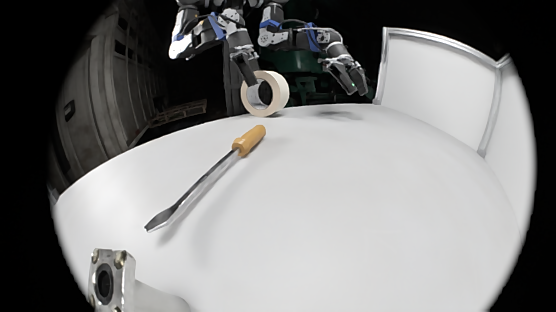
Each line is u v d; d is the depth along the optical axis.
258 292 0.061
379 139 0.260
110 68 0.319
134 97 0.933
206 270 0.067
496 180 0.134
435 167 0.180
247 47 0.250
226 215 0.106
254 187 0.136
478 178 0.149
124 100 0.693
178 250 0.073
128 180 0.123
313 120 0.334
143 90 1.222
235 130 0.267
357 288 0.061
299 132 0.261
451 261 0.053
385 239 0.088
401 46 0.510
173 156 0.181
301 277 0.070
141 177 0.133
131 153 0.190
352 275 0.069
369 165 0.176
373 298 0.053
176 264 0.064
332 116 0.382
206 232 0.091
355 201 0.124
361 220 0.106
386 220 0.103
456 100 0.381
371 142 0.243
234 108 0.470
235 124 0.299
